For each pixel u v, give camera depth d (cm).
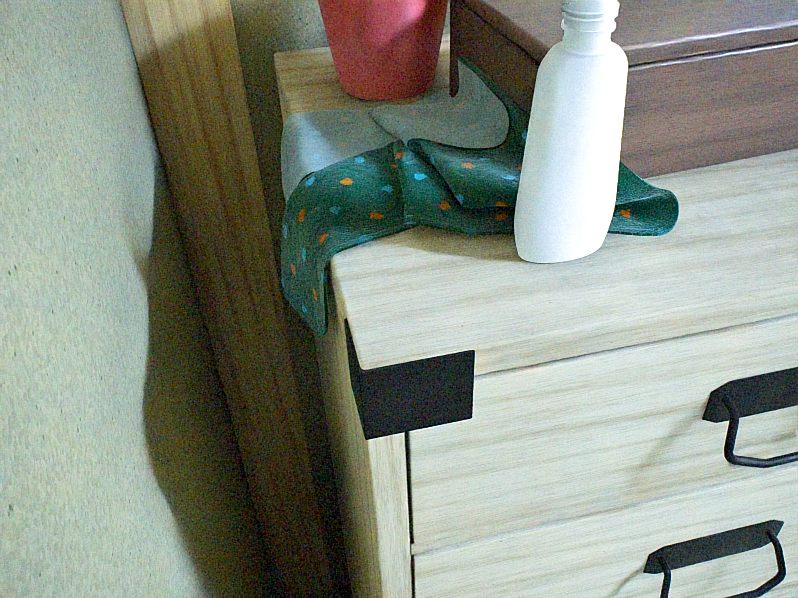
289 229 45.4
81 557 27.5
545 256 38.2
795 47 42.7
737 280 37.0
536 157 34.8
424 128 46.7
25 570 22.2
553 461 40.5
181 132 68.0
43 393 26.5
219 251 76.7
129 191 50.1
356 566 78.7
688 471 44.4
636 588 52.4
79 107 39.7
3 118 27.3
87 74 43.2
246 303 81.6
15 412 23.6
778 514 50.6
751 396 40.9
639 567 50.5
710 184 44.6
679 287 36.7
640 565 50.4
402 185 43.2
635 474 43.2
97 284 37.0
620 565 49.7
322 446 101.0
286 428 95.4
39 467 24.8
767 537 52.1
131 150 53.7
